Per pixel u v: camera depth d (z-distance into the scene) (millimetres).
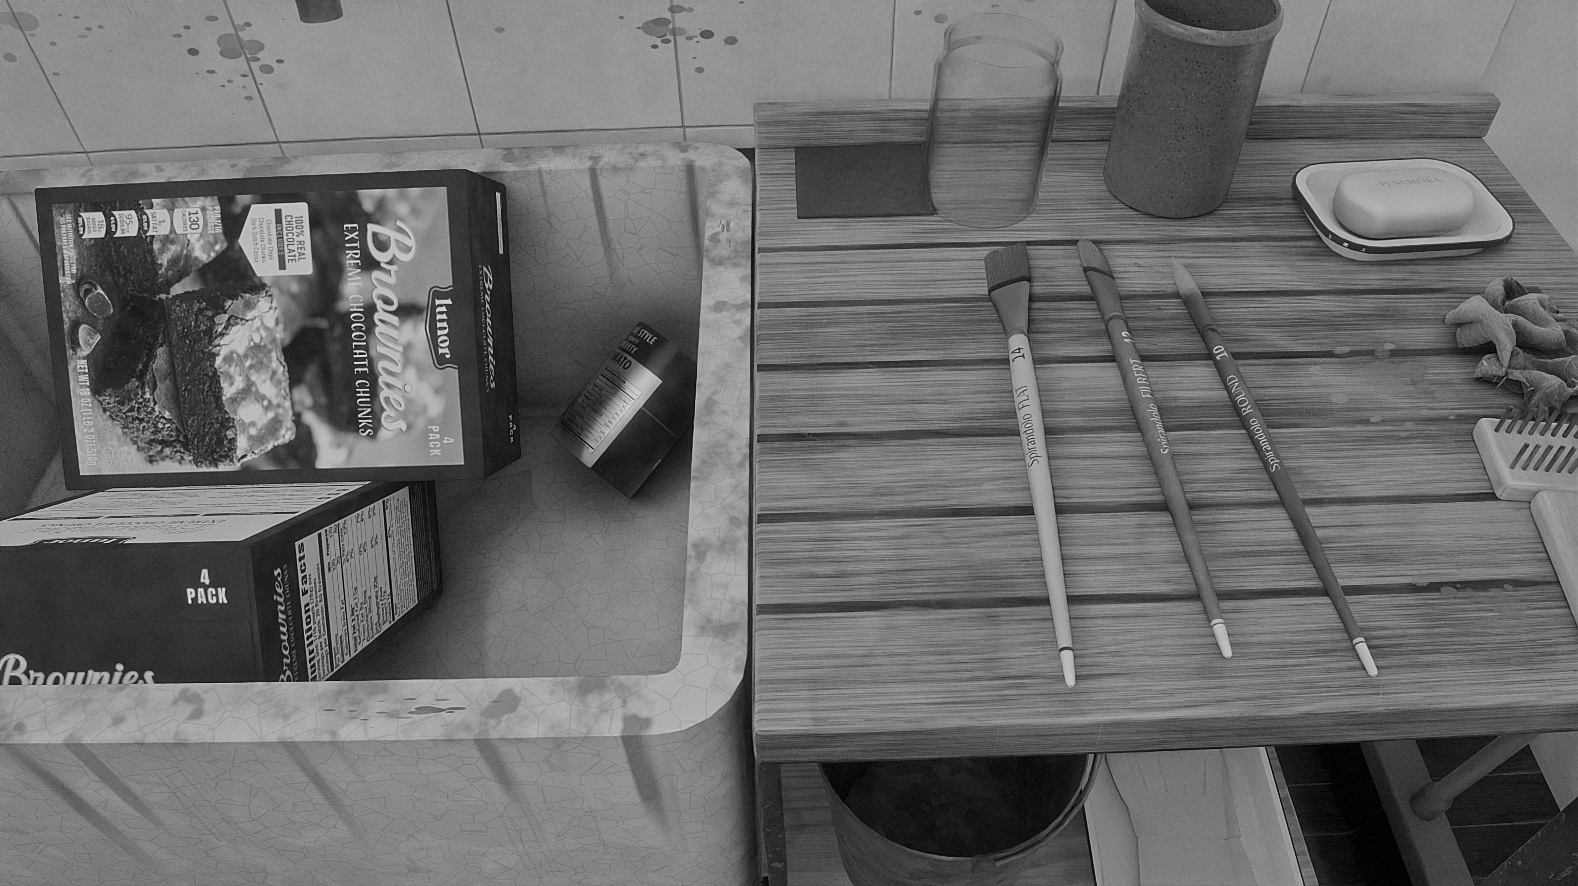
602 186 784
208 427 705
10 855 569
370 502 679
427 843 559
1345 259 690
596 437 812
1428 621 506
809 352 638
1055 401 607
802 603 519
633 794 520
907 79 781
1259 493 560
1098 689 486
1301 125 775
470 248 691
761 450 586
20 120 782
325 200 686
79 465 708
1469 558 530
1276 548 536
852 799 1127
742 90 784
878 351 637
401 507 733
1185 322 650
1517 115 820
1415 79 785
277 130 797
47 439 903
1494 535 539
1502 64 789
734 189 750
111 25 732
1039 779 1049
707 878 605
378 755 486
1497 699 478
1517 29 768
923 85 784
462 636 789
